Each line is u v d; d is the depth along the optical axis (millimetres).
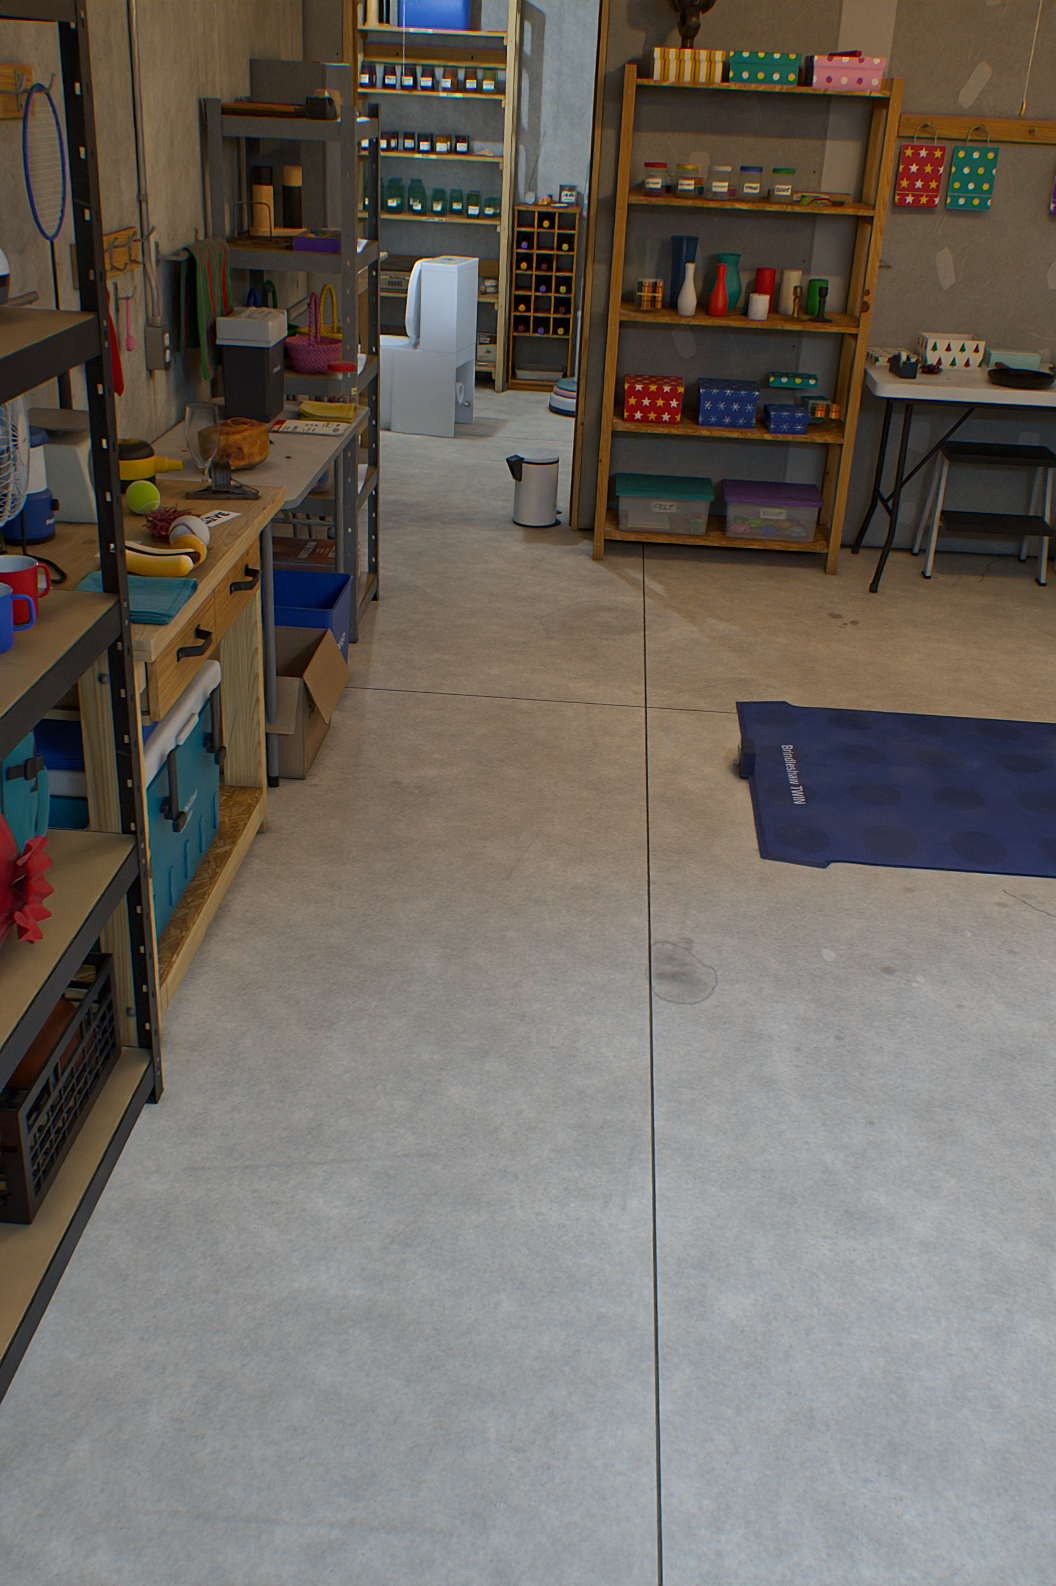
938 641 4933
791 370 5625
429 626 4840
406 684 4375
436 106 8168
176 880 2904
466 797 3712
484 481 6587
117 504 2152
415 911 3199
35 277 3007
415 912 3195
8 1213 2158
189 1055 2701
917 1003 2964
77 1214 2195
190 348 3965
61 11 1821
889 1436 2007
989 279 5445
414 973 2979
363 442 7048
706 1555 1833
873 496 5689
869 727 4203
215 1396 2016
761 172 5087
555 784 3804
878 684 4550
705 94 5251
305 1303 2174
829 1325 2182
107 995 2451
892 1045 2830
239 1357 2079
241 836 3255
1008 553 5864
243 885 3266
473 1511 1874
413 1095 2625
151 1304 2159
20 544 2740
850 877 3426
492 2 7938
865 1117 2627
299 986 2919
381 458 6886
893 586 5460
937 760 3994
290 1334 2120
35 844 2029
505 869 3386
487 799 3707
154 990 2509
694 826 3625
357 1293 2196
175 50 3817
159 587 2496
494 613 4985
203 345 3887
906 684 4561
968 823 3667
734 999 2947
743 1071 2733
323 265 4199
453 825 3571
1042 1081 2748
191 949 2897
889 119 4900
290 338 4434
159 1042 2562
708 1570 1815
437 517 6023
